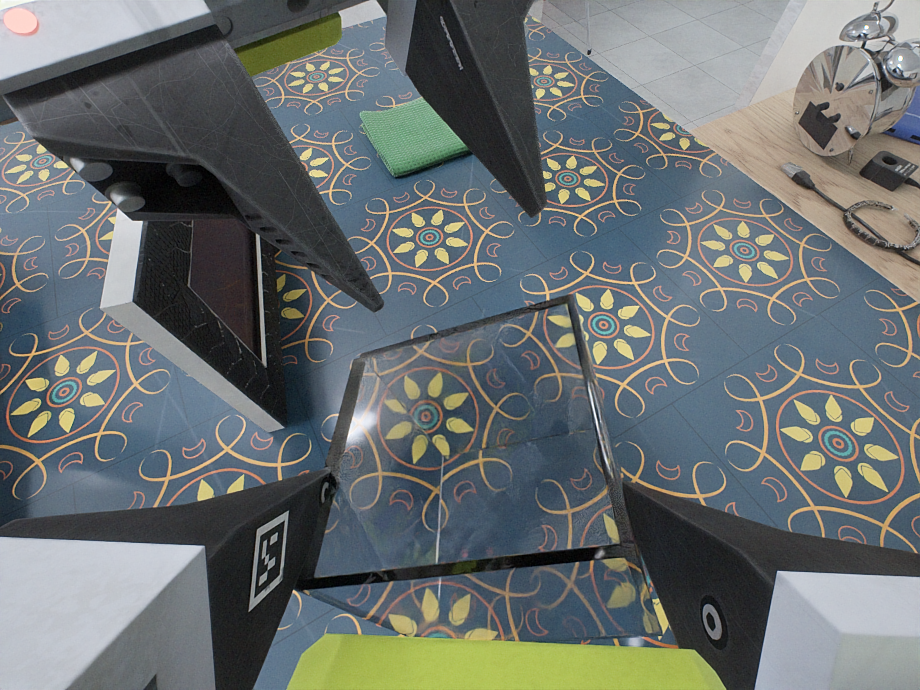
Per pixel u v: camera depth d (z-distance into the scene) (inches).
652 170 18.02
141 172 3.69
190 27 3.12
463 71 4.19
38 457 12.50
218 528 2.79
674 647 9.92
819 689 2.14
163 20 3.01
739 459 12.01
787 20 30.44
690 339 13.95
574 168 18.19
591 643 9.99
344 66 22.58
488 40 3.98
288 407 13.09
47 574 2.19
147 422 12.96
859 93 17.95
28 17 2.78
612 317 14.44
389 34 4.91
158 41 3.07
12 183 18.54
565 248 16.00
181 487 11.98
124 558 2.33
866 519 11.17
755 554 2.75
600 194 17.38
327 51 23.37
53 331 14.68
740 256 15.62
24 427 12.97
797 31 30.20
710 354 13.66
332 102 20.98
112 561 2.30
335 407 13.06
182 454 12.44
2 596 2.04
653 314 14.46
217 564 2.59
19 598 2.03
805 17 29.47
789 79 31.90
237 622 2.85
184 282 8.84
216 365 9.26
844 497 11.45
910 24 25.24
